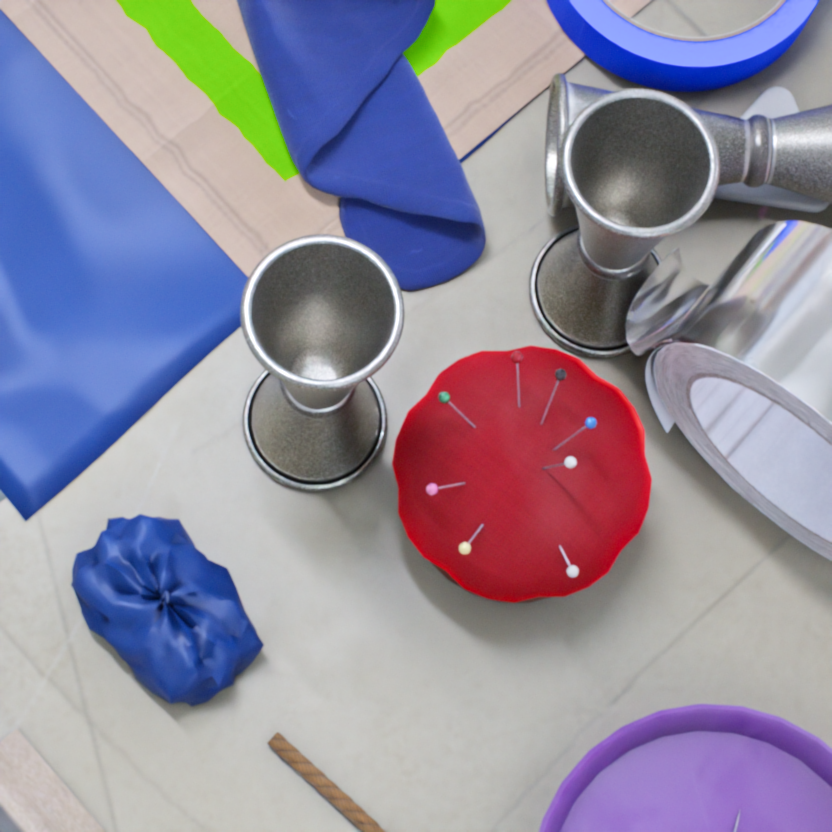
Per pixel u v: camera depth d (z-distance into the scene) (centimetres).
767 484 76.9
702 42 80.4
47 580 76.4
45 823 74.1
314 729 75.5
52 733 75.1
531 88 81.9
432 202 79.5
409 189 79.6
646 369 75.5
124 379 78.4
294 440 75.6
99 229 79.8
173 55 81.6
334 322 72.4
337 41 81.2
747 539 77.9
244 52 81.7
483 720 75.9
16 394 78.1
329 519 77.5
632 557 77.6
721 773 74.7
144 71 81.4
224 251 79.7
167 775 74.9
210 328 79.0
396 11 81.7
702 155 70.2
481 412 73.3
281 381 71.0
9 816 74.1
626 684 76.4
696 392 74.7
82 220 79.9
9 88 81.1
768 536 78.0
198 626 74.5
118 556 75.2
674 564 77.6
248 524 77.3
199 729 75.3
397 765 75.3
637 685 76.4
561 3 81.2
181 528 75.9
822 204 80.9
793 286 70.2
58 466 77.4
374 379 78.9
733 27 83.1
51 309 78.9
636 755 74.8
